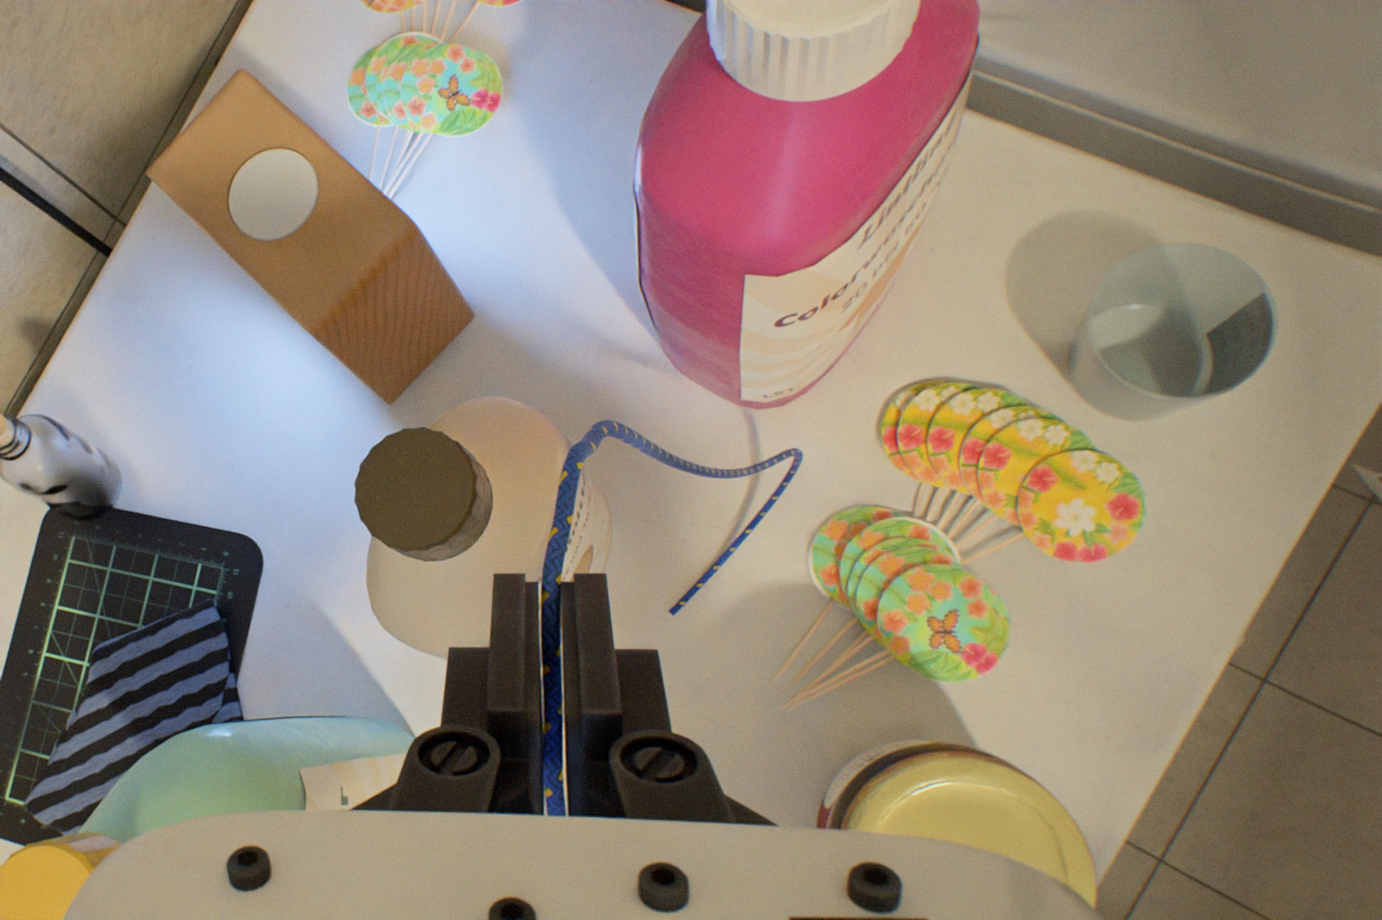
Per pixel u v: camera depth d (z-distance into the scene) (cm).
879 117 35.5
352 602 61.1
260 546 63.1
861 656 53.5
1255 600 49.5
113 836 36.7
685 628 56.0
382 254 49.8
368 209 50.0
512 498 39.3
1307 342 50.4
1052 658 51.3
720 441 56.9
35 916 33.5
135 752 62.3
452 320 58.9
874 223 39.7
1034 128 59.9
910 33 33.6
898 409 54.4
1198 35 53.6
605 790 15.9
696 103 37.1
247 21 68.9
